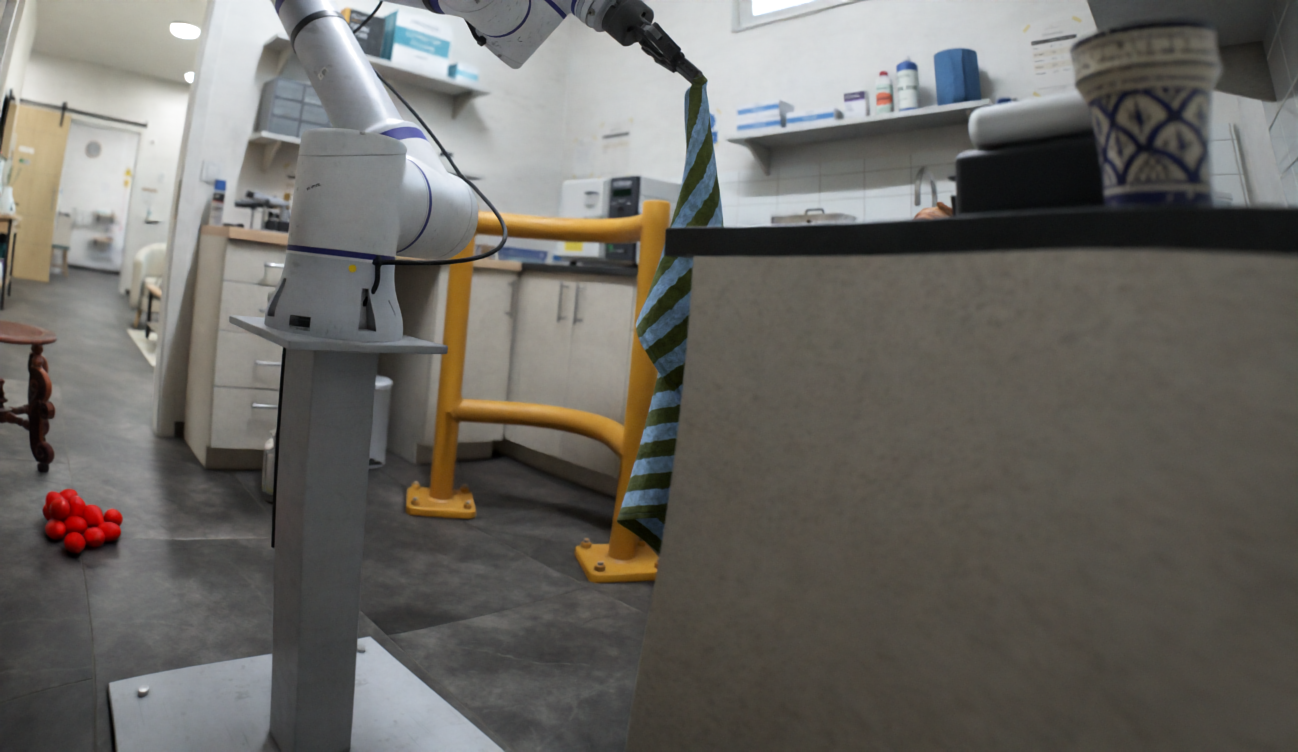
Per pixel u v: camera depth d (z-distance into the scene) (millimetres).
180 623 1108
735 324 608
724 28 3052
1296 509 277
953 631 370
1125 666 309
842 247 533
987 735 346
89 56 7679
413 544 1783
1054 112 464
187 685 901
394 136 1145
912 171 2181
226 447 2166
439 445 2159
